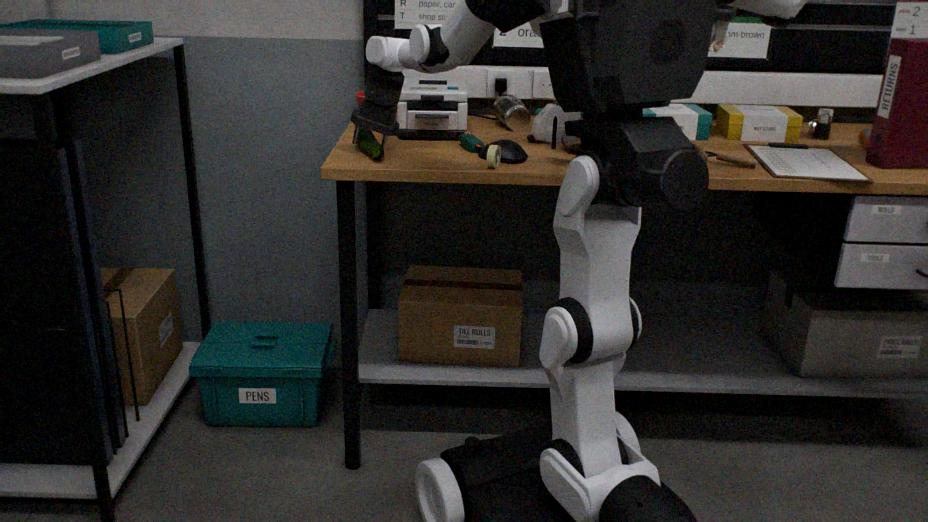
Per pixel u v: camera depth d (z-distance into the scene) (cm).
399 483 216.9
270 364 231.4
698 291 271.6
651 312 274.8
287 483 216.0
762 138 221.3
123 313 216.3
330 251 269.3
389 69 185.8
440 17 236.7
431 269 250.3
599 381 173.5
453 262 269.8
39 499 207.8
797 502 212.8
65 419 203.8
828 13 234.0
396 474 220.6
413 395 259.2
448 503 186.1
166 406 236.0
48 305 192.2
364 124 194.4
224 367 230.4
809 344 226.8
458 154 201.2
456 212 263.4
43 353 197.0
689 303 273.3
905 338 226.5
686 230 263.9
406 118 212.2
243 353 237.2
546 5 138.2
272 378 233.4
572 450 174.6
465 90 212.9
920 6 232.7
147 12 242.6
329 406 252.1
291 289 274.7
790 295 236.8
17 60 165.9
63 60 176.7
